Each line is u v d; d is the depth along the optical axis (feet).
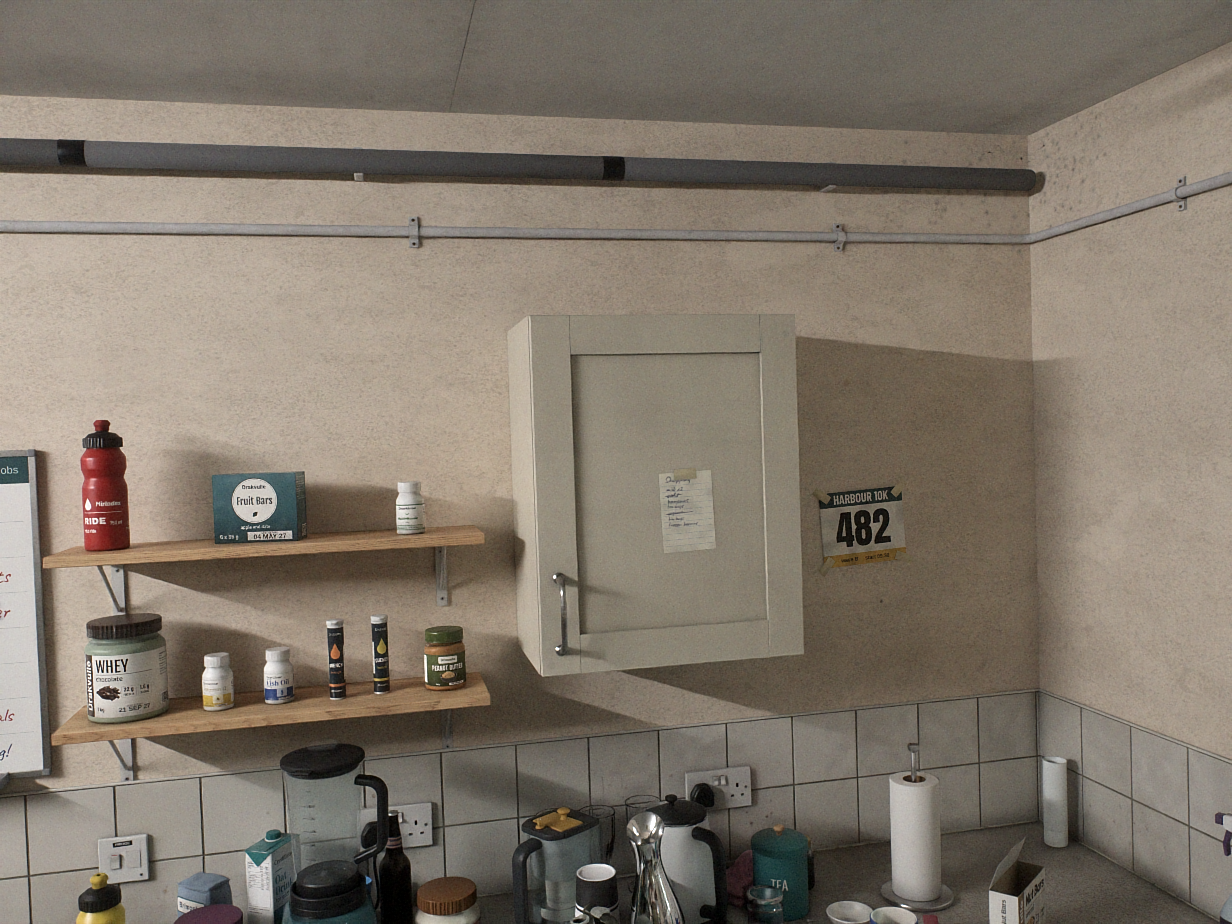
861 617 7.541
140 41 5.419
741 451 6.245
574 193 6.987
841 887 6.861
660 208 7.128
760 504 6.280
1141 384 6.735
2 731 6.203
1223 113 6.012
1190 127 6.255
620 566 6.084
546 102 6.635
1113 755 7.088
